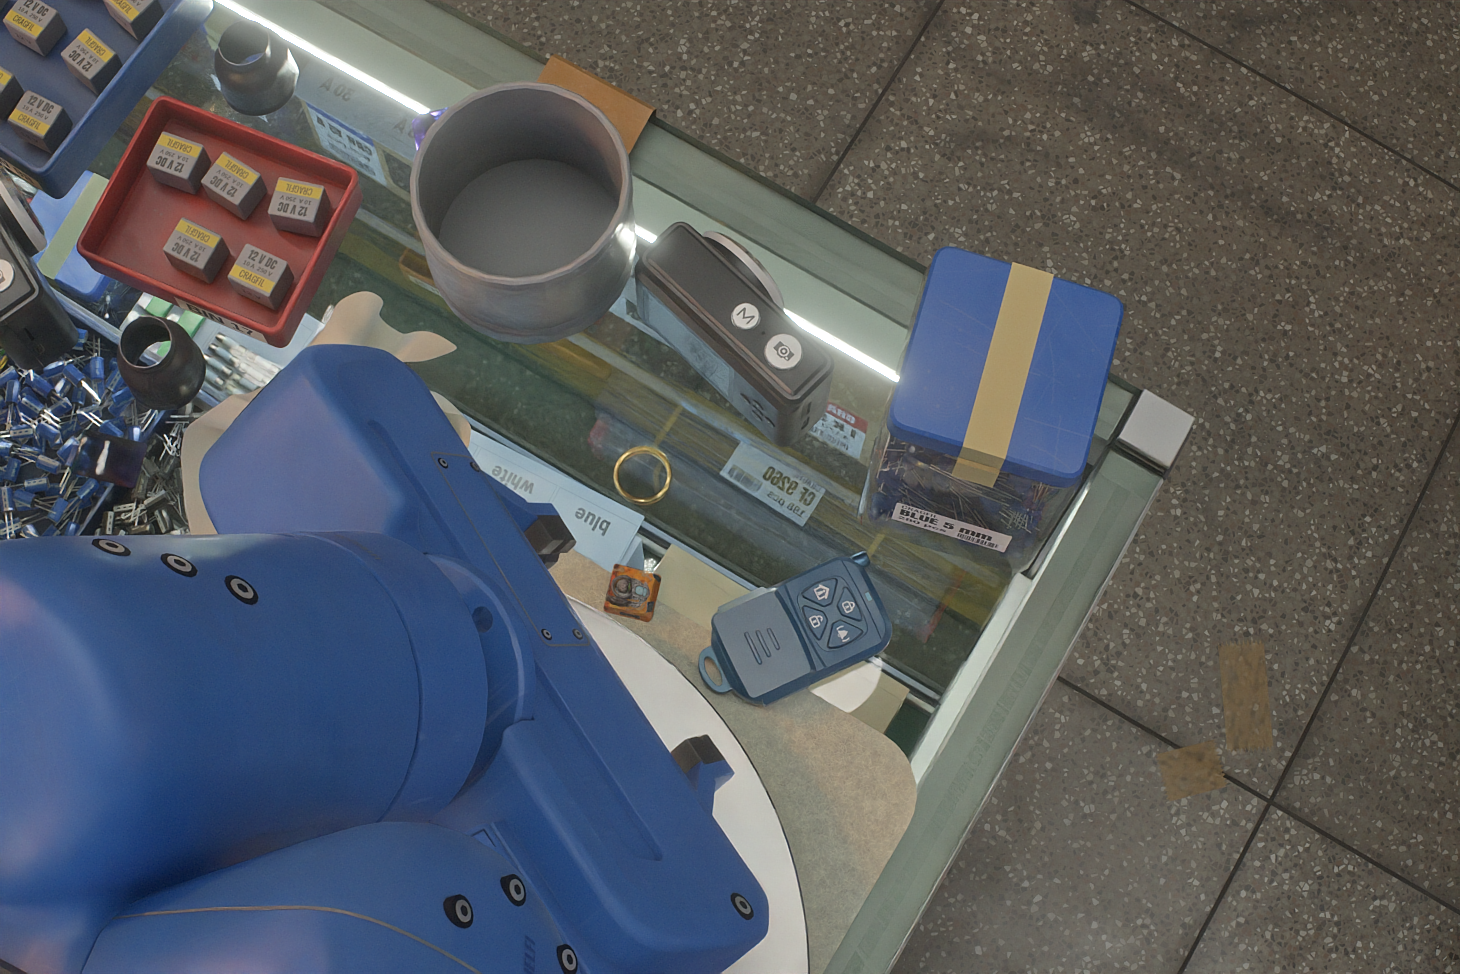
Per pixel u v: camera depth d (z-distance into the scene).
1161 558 1.747
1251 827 1.684
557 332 0.771
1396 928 1.660
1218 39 1.888
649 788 0.542
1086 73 1.875
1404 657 1.726
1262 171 1.851
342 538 0.481
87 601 0.383
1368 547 1.753
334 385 0.539
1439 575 1.747
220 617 0.409
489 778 0.508
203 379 0.776
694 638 0.751
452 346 0.764
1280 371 1.797
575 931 0.496
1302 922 1.662
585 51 1.872
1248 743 1.703
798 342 0.727
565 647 0.559
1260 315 1.811
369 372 0.572
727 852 0.550
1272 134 1.862
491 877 0.378
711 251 0.738
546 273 0.723
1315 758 1.700
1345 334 1.808
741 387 0.744
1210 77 1.877
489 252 0.790
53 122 0.785
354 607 0.452
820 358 0.726
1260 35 1.891
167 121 0.805
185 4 0.799
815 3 1.890
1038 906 1.664
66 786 0.375
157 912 0.384
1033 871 1.672
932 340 0.659
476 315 0.763
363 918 0.353
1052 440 0.650
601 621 0.731
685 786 0.558
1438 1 1.907
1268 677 1.720
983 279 0.665
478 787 0.509
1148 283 1.817
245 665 0.409
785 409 0.729
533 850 0.502
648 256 0.736
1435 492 1.768
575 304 0.753
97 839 0.379
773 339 0.727
